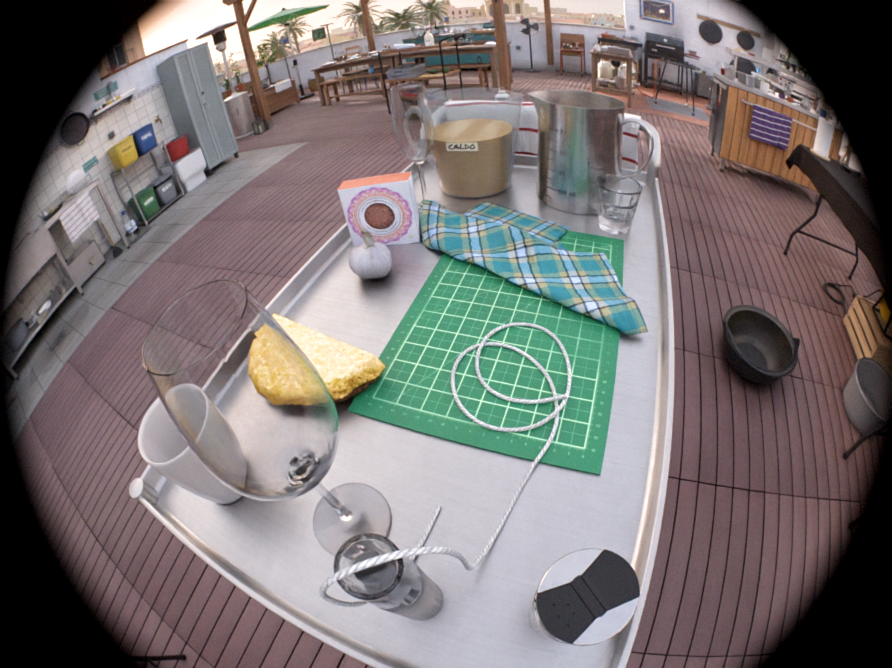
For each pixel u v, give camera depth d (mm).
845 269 1737
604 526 277
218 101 3768
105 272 2887
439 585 262
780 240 1987
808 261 1817
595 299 428
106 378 1796
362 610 251
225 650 847
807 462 1021
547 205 614
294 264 2249
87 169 2686
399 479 329
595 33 5473
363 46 7195
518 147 772
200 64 3245
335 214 2624
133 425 1528
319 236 2437
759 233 2051
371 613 249
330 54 7532
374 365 380
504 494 310
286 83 6281
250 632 906
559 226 559
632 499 288
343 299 503
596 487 301
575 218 580
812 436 1088
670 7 4364
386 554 155
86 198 2388
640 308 434
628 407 349
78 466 1356
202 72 3335
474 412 364
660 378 363
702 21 4264
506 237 516
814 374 1271
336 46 7327
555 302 451
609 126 480
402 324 454
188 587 998
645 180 647
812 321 1480
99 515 1175
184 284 2338
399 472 334
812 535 827
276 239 2513
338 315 483
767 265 1817
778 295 1640
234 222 2874
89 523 1135
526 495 306
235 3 3616
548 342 411
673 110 4229
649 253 505
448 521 299
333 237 569
